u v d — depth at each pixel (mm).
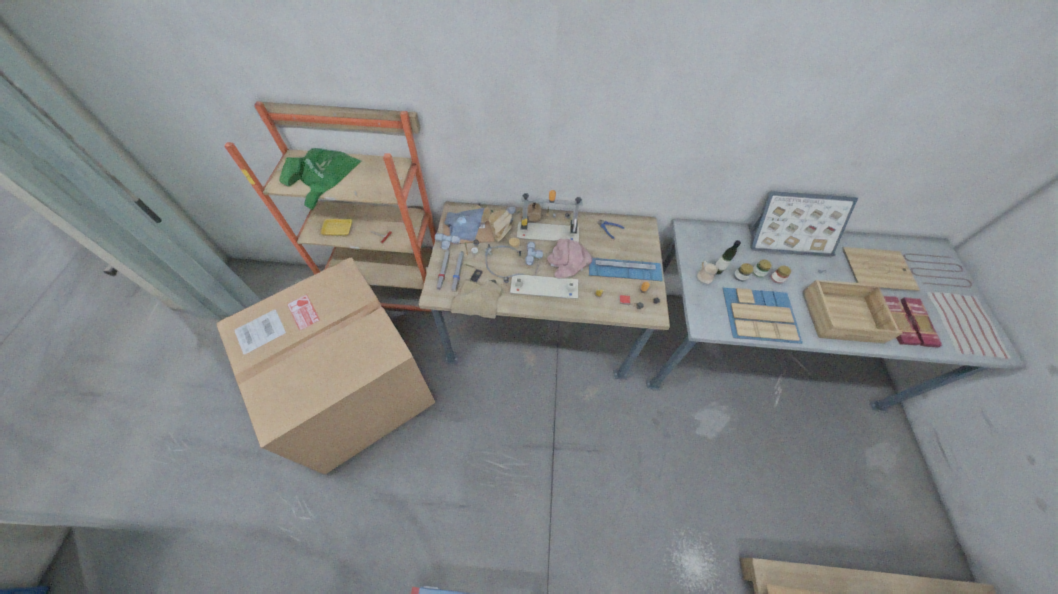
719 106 1886
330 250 3145
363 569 2247
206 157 2457
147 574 2228
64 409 2703
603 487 2475
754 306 2160
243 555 2277
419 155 2291
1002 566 2119
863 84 1744
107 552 2280
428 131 2152
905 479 2510
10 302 3136
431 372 2858
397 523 2366
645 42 1686
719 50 1685
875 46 1618
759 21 1584
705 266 2228
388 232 2455
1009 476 2122
